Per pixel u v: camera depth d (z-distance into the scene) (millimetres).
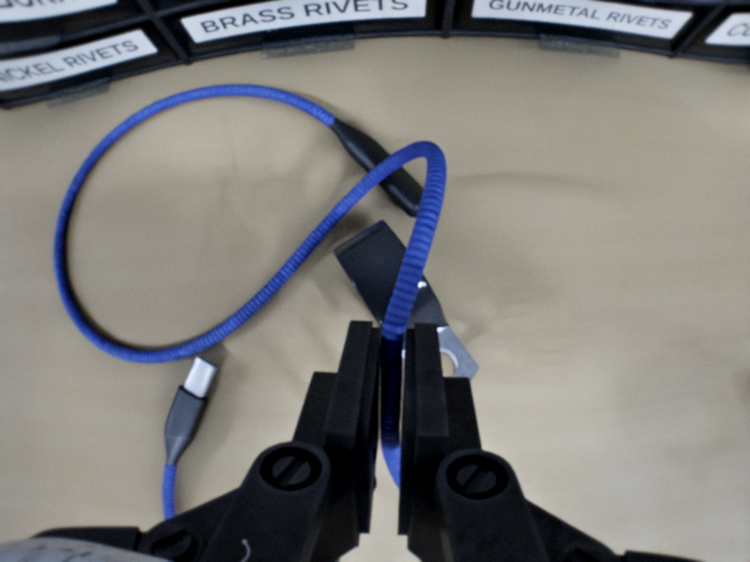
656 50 173
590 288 165
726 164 170
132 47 161
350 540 70
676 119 174
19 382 167
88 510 159
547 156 172
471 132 175
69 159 181
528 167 172
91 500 159
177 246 172
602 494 154
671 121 174
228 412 163
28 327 170
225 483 160
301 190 174
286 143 176
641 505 153
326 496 61
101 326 169
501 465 64
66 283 170
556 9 155
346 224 171
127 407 165
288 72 181
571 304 165
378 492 158
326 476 62
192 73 183
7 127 185
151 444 162
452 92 177
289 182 174
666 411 158
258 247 171
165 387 165
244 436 162
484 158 173
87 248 174
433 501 64
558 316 164
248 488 58
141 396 165
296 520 54
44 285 173
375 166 160
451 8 159
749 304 162
